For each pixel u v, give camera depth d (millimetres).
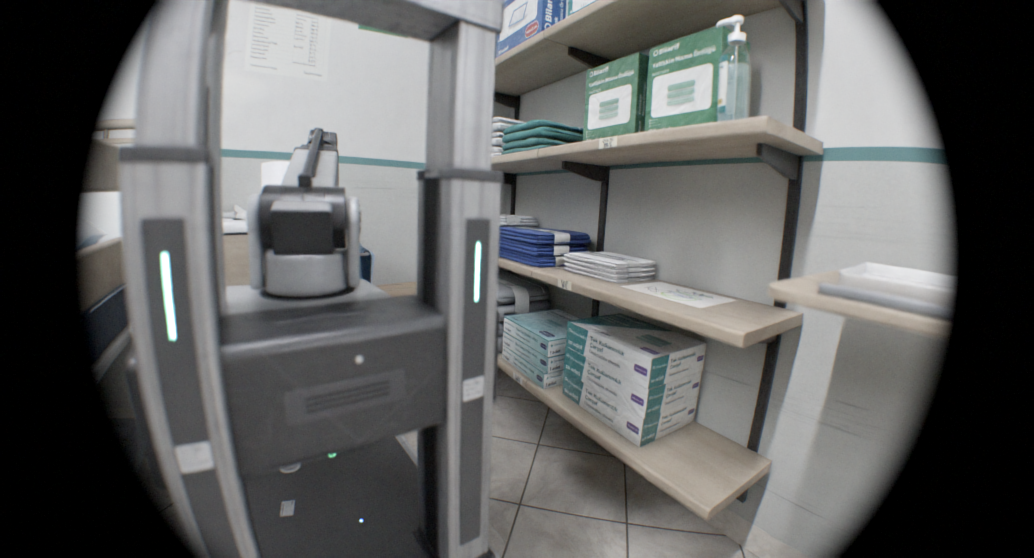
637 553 926
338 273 650
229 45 1235
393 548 641
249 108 1309
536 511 1077
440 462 577
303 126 1418
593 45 1159
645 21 971
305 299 604
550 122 1274
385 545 645
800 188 815
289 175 683
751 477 805
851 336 734
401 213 1671
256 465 401
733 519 955
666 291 985
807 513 788
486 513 616
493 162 1420
